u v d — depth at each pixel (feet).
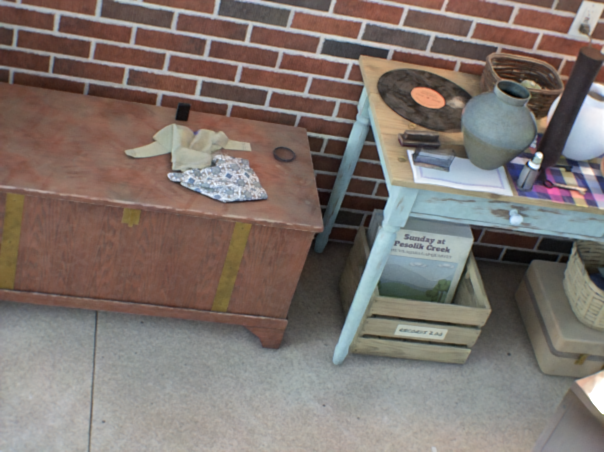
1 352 9.754
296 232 9.721
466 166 9.501
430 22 10.416
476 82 10.699
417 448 10.163
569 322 11.284
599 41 10.779
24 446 9.064
